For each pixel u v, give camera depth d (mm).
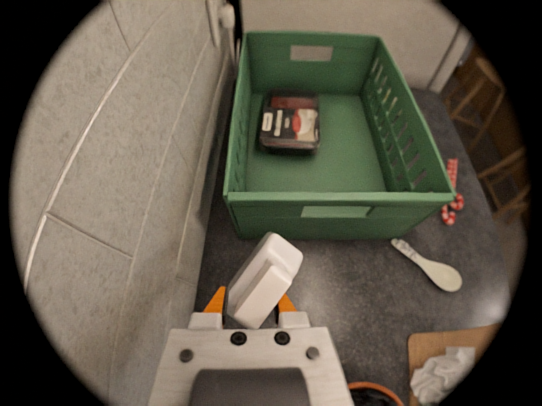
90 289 146
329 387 84
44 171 109
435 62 565
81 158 136
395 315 359
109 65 153
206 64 381
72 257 131
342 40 462
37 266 103
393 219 335
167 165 263
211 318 123
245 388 71
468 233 423
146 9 186
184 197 318
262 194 272
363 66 514
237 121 351
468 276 384
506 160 1137
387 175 449
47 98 104
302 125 481
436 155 302
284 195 271
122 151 180
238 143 369
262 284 135
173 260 287
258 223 351
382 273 392
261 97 585
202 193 396
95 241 155
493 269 387
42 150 106
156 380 82
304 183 464
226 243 419
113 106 164
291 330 110
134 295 200
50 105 107
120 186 180
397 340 341
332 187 459
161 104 239
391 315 360
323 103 574
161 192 252
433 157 309
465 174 489
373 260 403
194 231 362
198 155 368
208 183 429
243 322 133
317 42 468
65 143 122
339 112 559
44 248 109
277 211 311
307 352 98
